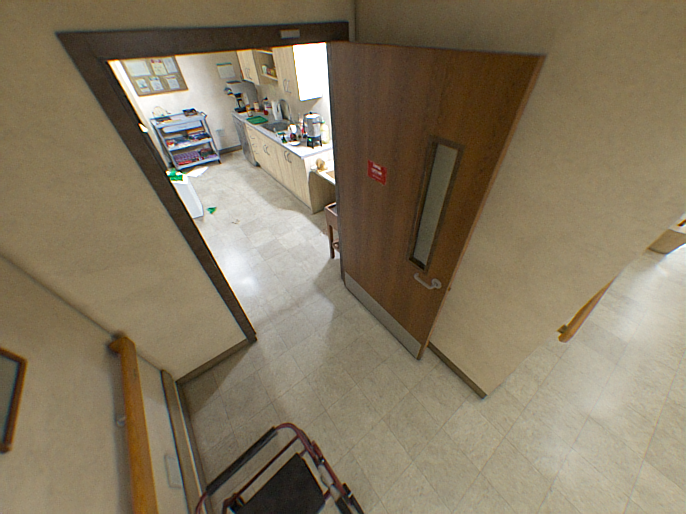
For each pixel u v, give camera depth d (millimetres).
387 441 1779
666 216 791
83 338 1242
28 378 872
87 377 1133
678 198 757
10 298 971
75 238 1156
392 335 2360
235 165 5169
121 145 1081
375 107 1309
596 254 974
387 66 1147
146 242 1343
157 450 1339
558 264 1097
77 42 870
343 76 1397
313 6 1233
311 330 2417
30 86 868
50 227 1086
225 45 1103
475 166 1022
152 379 1679
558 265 1099
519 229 1164
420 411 1907
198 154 5022
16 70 836
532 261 1181
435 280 1515
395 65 1113
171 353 1844
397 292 1946
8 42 802
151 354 1743
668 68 676
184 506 1315
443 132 1069
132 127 1063
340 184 1921
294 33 1219
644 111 736
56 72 884
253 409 1943
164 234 1376
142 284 1449
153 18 949
